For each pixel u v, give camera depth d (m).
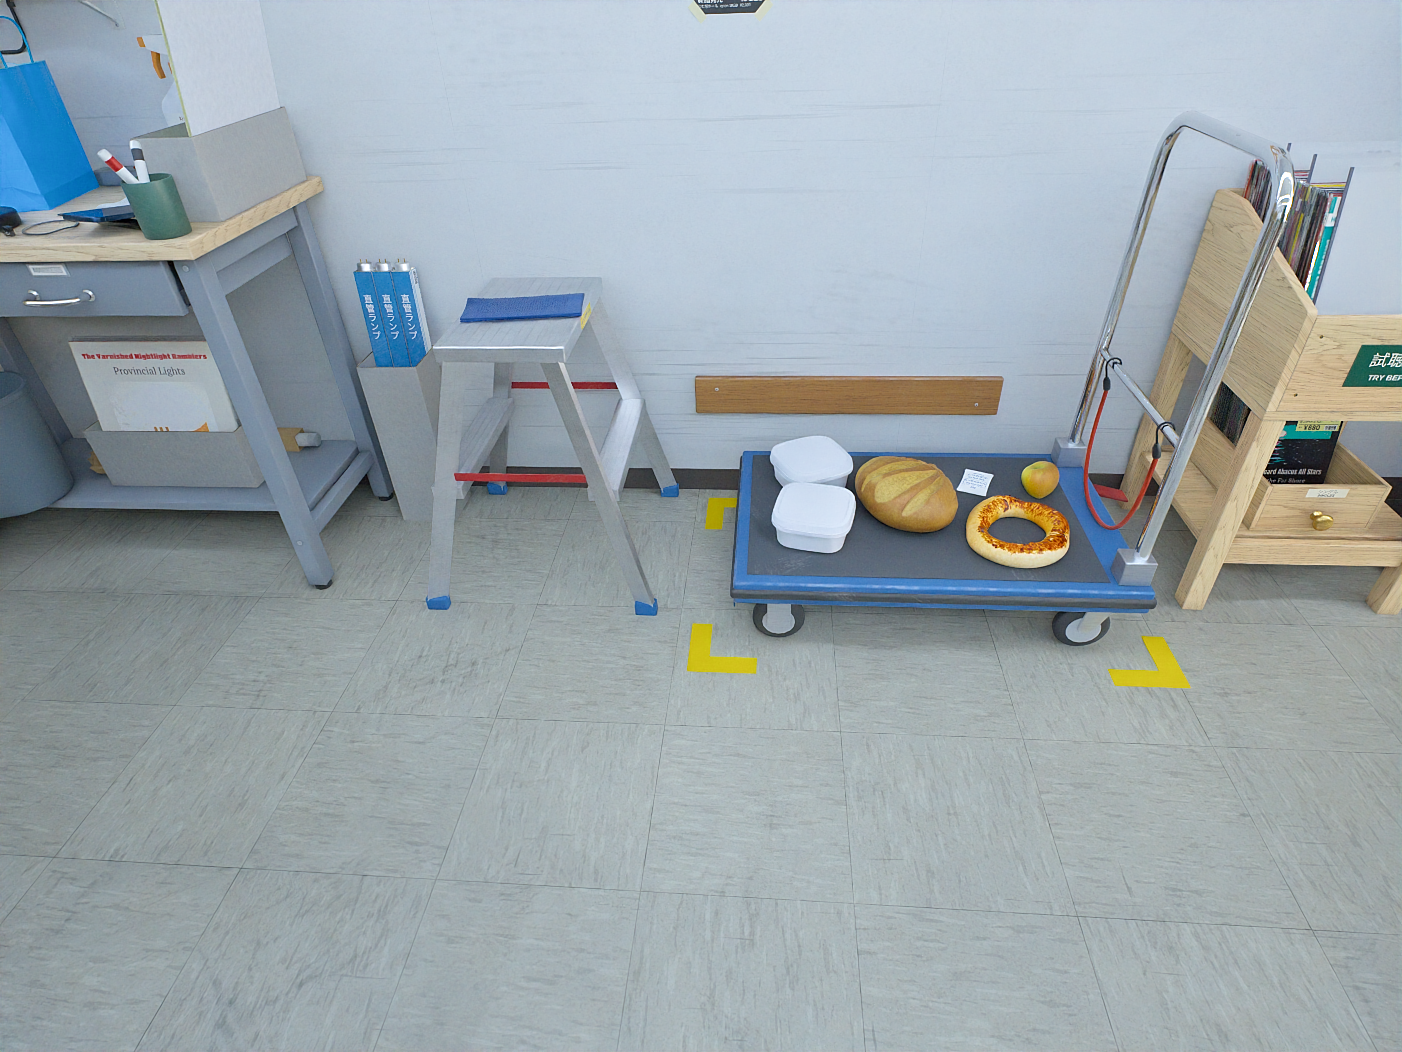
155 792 1.312
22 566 1.829
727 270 1.664
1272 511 1.491
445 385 1.396
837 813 1.235
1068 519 1.543
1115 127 1.454
